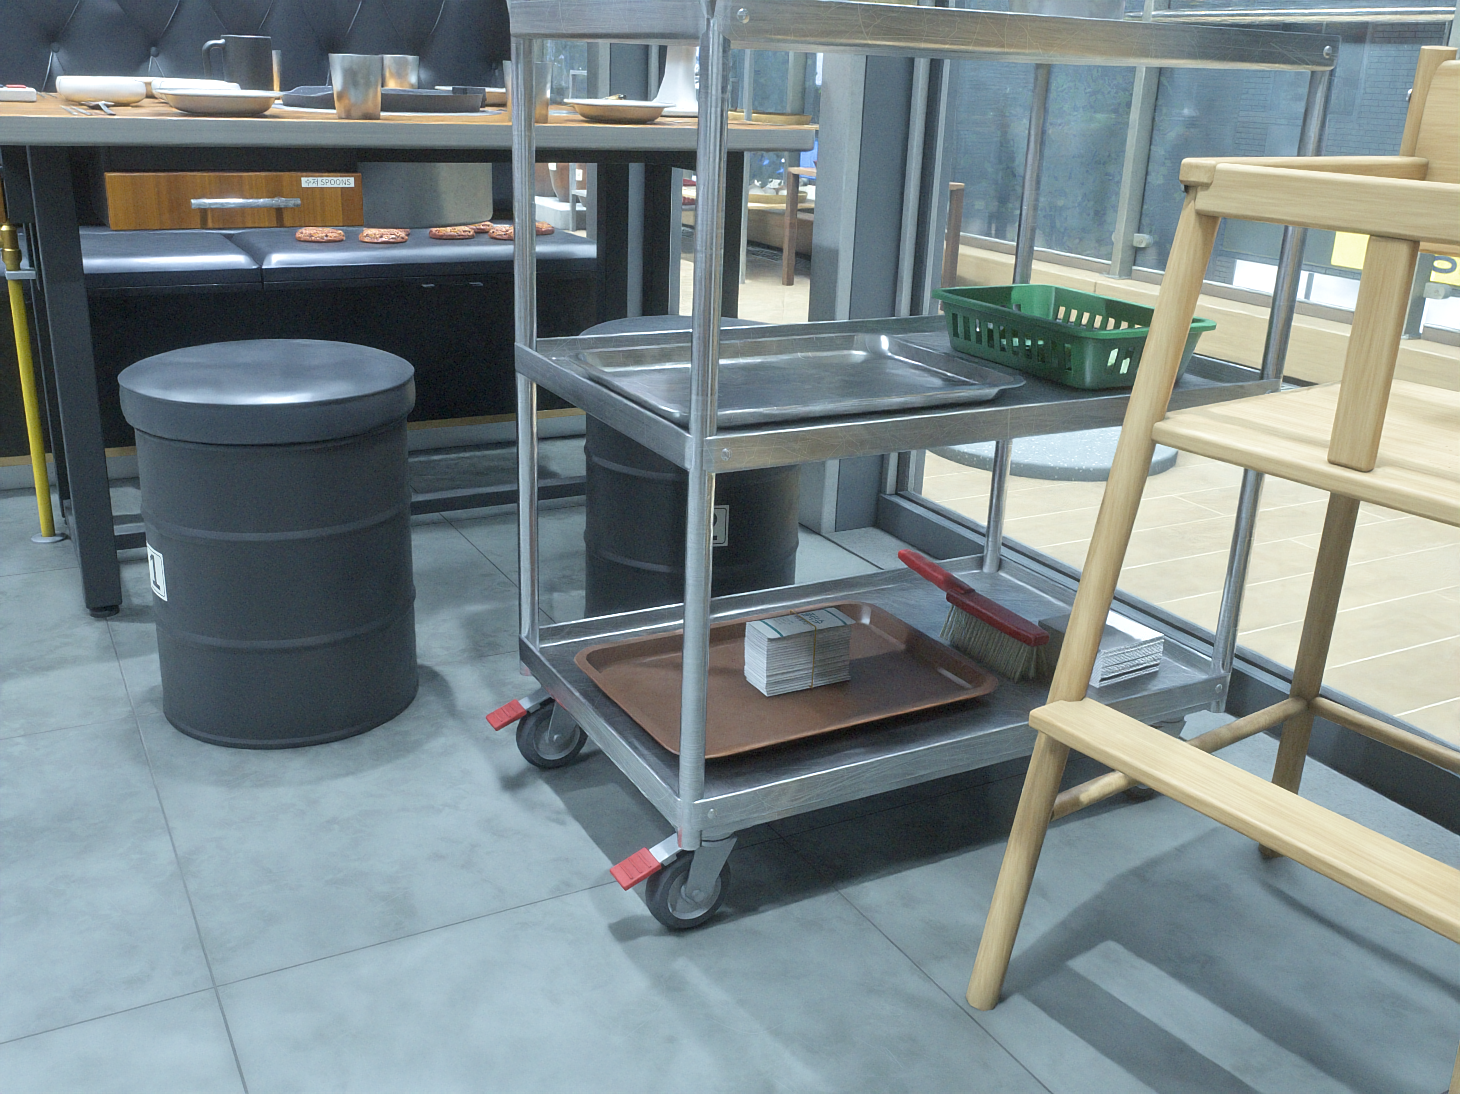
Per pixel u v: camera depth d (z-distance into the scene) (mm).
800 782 1318
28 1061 1145
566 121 2084
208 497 1566
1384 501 938
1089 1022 1246
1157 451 3049
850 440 1221
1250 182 987
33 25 2753
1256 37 1307
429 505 2471
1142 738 1096
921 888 1441
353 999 1236
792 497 1983
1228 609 1566
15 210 1935
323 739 1686
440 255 2793
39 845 1452
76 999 1221
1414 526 2716
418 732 1727
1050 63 1686
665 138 2068
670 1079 1155
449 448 2977
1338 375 3817
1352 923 1411
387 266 2741
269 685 1643
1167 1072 1187
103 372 2570
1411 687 1978
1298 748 1463
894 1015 1245
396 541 1708
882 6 1103
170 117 1738
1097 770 1703
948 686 1573
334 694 1678
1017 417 1309
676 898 1337
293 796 1567
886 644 1681
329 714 1682
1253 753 1754
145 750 1655
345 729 1701
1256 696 1826
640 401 1329
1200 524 2674
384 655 1722
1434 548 2589
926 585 1887
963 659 1598
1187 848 1537
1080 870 1485
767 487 1923
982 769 1693
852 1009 1250
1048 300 1739
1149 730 1110
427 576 2243
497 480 2766
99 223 2933
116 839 1468
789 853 1495
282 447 1552
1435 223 887
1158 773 1043
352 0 3028
